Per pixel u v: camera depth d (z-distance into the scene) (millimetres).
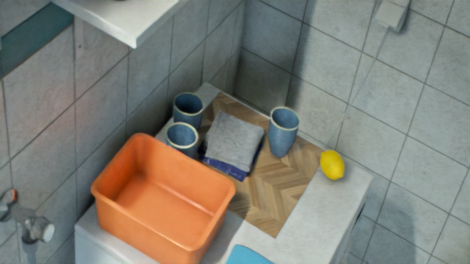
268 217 1550
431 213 2061
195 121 1614
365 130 2043
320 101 2079
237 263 1441
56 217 1473
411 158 2005
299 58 2044
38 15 1157
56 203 1451
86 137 1462
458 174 1948
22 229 1273
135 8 1141
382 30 1858
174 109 1616
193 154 1558
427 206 2057
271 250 1492
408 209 2099
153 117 1738
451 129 1892
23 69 1175
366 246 2261
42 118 1283
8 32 1106
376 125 2014
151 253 1415
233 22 2001
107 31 1114
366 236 2241
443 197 2012
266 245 1499
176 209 1525
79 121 1411
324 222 1569
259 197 1586
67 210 1506
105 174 1432
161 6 1155
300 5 1955
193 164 1490
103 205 1406
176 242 1341
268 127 1751
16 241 1361
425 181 2018
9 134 1208
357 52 1932
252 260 1452
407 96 1914
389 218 2154
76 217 1558
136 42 1095
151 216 1501
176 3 1173
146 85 1632
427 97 1884
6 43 1109
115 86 1495
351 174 1686
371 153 2072
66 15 1231
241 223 1530
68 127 1380
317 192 1628
